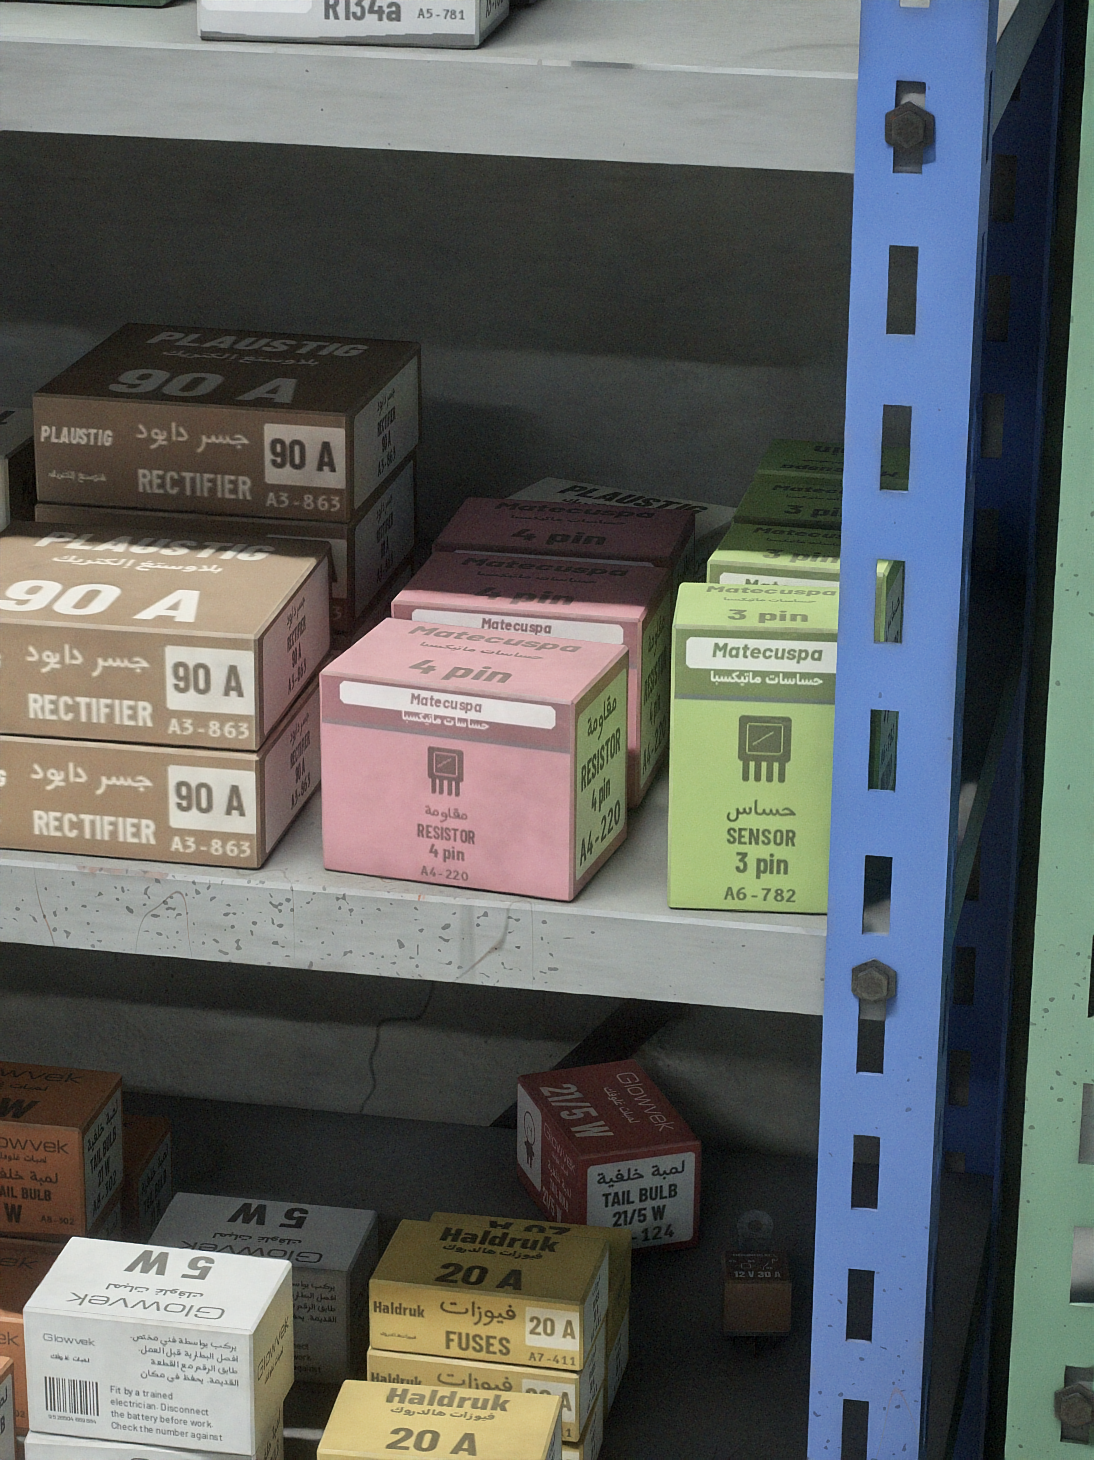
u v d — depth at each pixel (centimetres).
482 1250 141.2
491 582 133.1
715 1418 147.2
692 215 156.2
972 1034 165.2
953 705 118.3
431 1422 135.2
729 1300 150.5
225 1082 174.6
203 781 125.6
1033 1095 116.8
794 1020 167.8
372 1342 139.9
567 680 123.3
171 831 126.5
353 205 159.0
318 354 141.8
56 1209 148.8
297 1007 172.5
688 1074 169.7
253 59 115.9
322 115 116.1
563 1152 159.1
